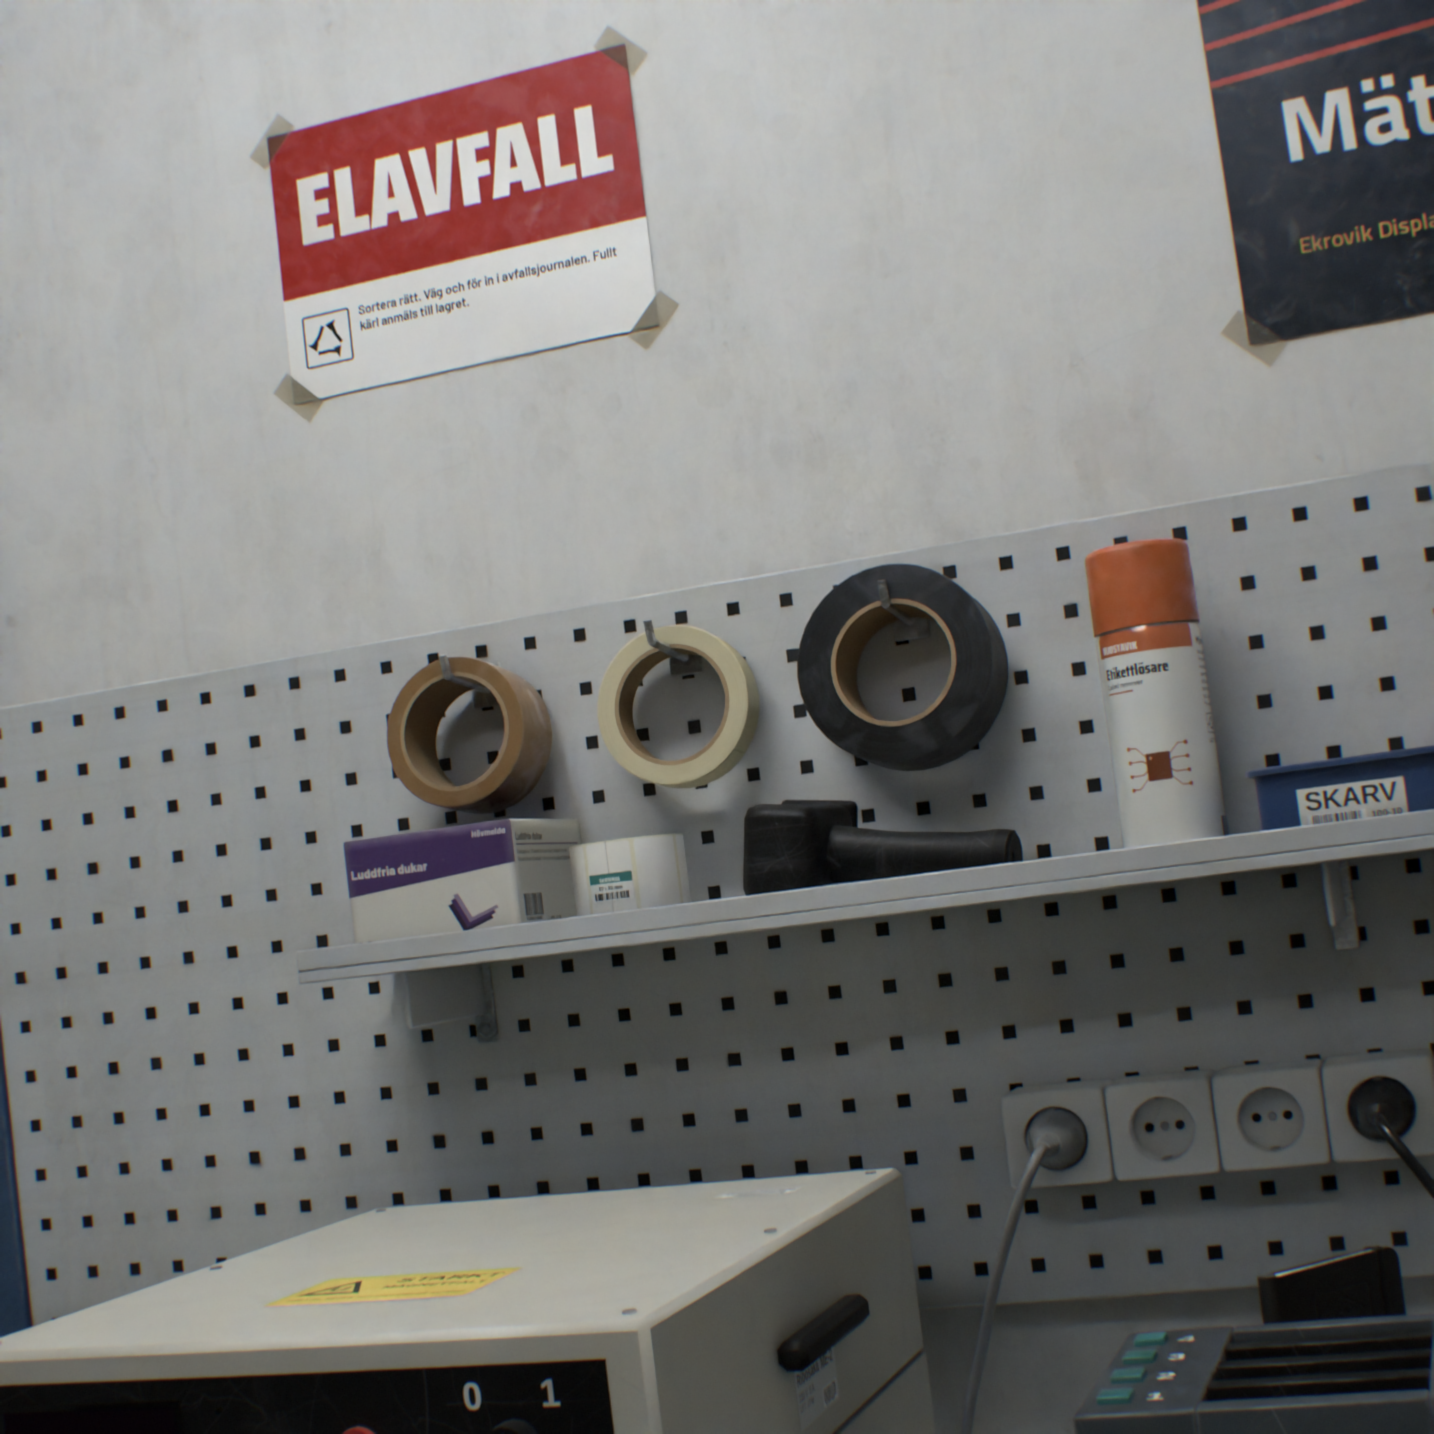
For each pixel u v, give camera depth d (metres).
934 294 1.497
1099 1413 1.015
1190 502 1.402
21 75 1.752
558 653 1.543
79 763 1.671
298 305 1.659
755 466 1.536
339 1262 1.198
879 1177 1.289
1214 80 1.437
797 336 1.529
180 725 1.642
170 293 1.698
